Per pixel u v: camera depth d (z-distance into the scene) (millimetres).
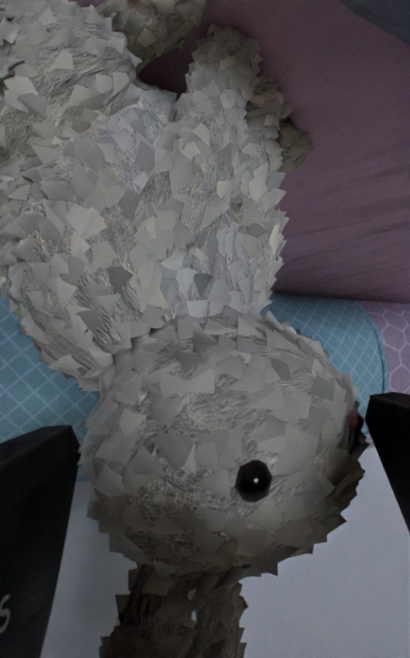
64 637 269
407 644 422
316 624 380
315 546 427
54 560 68
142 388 86
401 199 276
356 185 254
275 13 147
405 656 413
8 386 197
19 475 61
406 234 322
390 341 370
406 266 378
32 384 204
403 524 507
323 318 348
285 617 368
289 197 254
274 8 145
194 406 81
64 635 270
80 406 217
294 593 386
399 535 495
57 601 278
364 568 444
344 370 327
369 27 158
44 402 207
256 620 352
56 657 261
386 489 520
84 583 294
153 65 156
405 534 501
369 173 246
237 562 74
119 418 84
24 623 55
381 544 474
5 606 51
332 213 276
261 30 152
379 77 182
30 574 59
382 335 372
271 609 365
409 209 280
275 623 360
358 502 487
